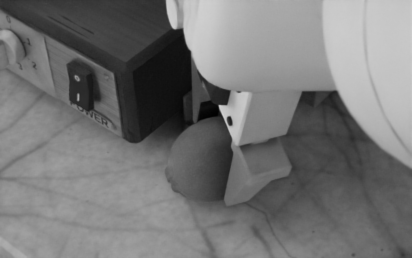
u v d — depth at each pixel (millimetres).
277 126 500
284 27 309
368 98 180
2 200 628
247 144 514
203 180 579
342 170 636
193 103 608
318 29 311
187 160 579
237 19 307
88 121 686
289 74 324
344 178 630
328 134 664
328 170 636
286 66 320
